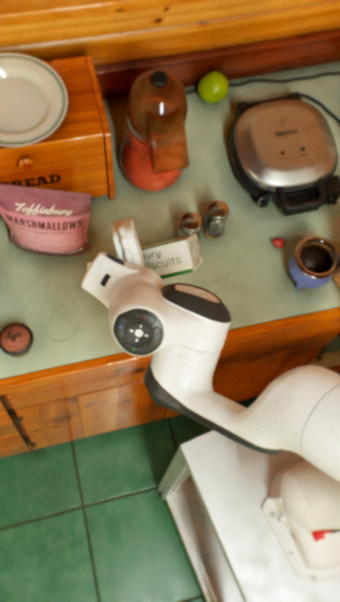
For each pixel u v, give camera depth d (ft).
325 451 2.796
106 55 5.193
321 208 5.360
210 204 4.939
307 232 5.277
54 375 4.728
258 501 4.935
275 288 5.090
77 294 4.949
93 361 4.784
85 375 4.880
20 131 4.660
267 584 4.755
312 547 4.611
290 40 5.488
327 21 5.471
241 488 4.957
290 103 5.286
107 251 5.088
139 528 7.237
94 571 7.071
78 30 4.906
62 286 4.962
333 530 4.490
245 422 3.146
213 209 4.919
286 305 5.049
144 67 5.308
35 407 5.547
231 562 4.783
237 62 5.525
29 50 4.971
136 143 4.821
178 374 3.458
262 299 5.051
